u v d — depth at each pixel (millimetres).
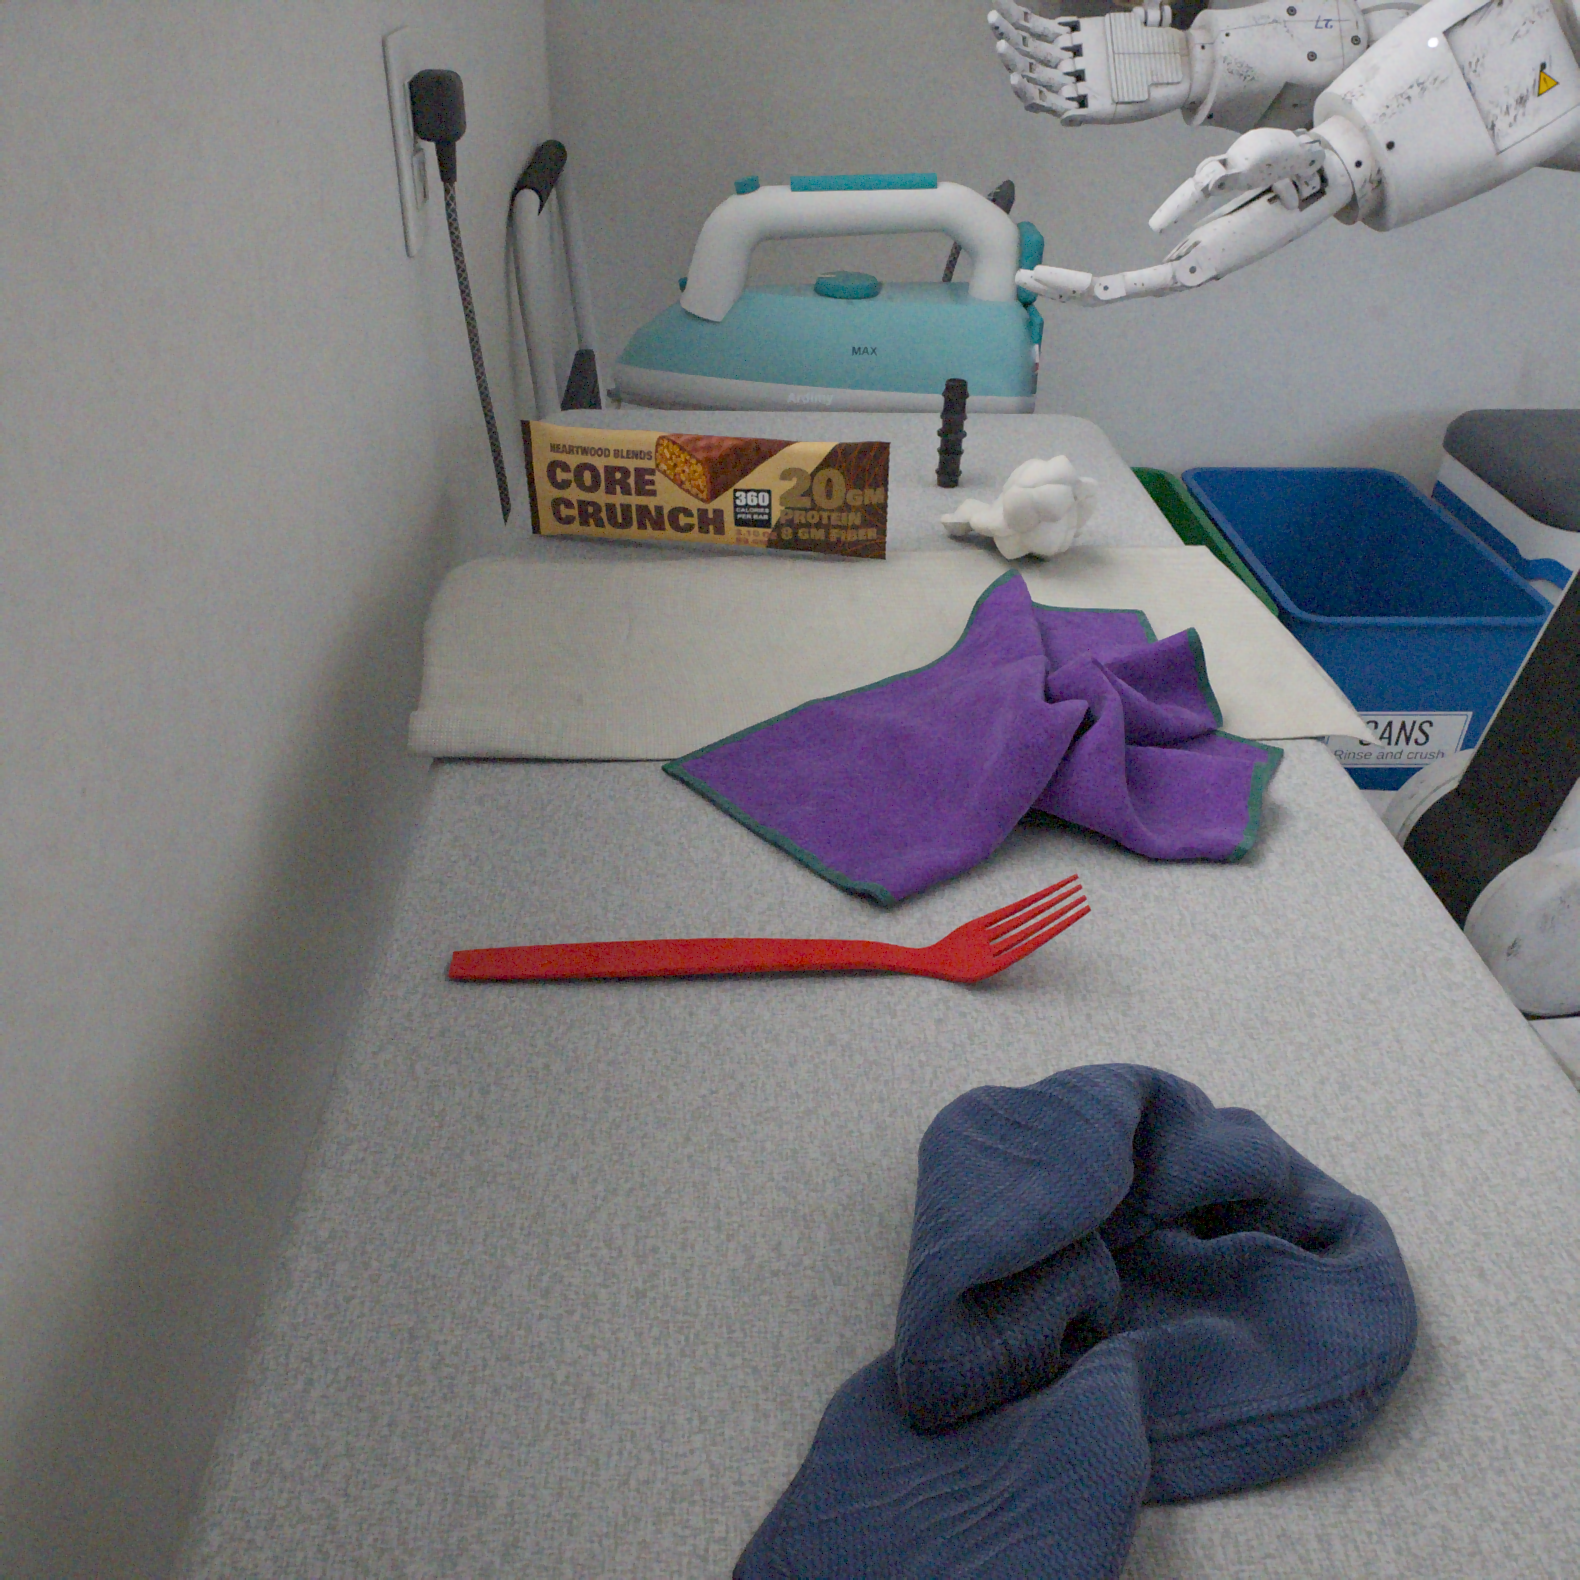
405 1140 399
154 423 470
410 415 866
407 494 855
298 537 630
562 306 1756
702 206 1703
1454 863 1265
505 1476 317
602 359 1792
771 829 528
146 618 462
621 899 495
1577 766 1172
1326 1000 459
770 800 547
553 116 1647
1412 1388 342
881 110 1658
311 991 648
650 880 505
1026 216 1725
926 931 484
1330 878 516
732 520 732
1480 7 789
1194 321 1799
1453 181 763
